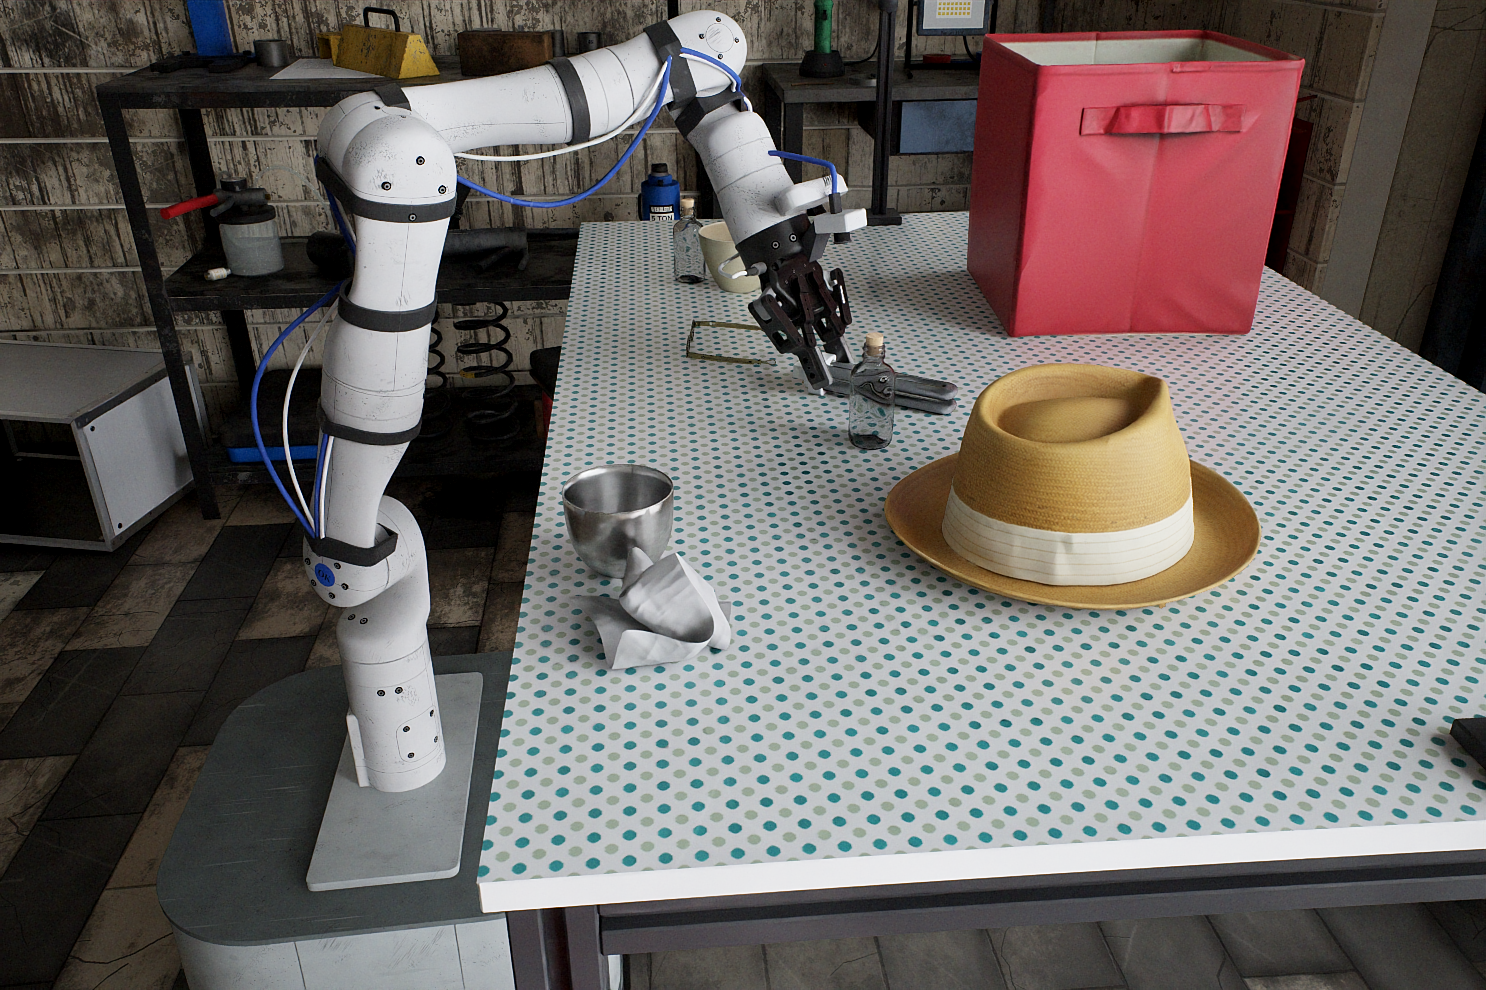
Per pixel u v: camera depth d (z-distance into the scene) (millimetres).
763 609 827
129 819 1754
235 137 2656
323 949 1184
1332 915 1577
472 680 1523
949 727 710
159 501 2550
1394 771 675
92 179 2669
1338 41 2140
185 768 1853
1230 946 1531
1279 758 685
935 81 2417
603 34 2632
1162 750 691
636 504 899
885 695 739
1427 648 782
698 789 663
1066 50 1435
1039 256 1271
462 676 1531
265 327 2853
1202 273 1284
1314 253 2239
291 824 1308
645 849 622
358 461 1121
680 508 963
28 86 2575
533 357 2259
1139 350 1282
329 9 2559
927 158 2822
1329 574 865
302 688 1529
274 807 1332
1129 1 2708
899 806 650
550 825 639
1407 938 1544
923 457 1046
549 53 2300
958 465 886
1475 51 2085
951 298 1449
